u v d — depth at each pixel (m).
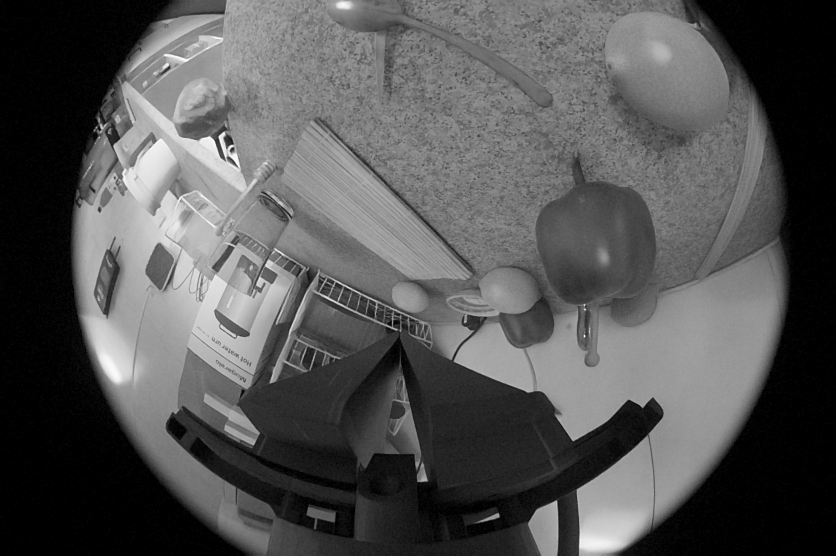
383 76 0.096
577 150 0.092
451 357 0.506
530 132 0.103
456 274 0.261
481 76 0.085
